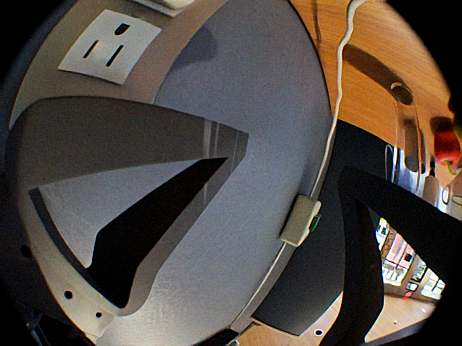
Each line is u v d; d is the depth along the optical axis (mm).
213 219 131
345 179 58
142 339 109
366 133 579
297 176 278
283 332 660
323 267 650
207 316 219
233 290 250
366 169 583
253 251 237
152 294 104
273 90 134
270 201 212
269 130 150
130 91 51
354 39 92
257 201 181
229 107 102
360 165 604
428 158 128
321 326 1579
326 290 608
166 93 68
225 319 332
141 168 73
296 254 739
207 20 59
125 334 86
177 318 148
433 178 104
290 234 306
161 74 57
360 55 119
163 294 115
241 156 72
